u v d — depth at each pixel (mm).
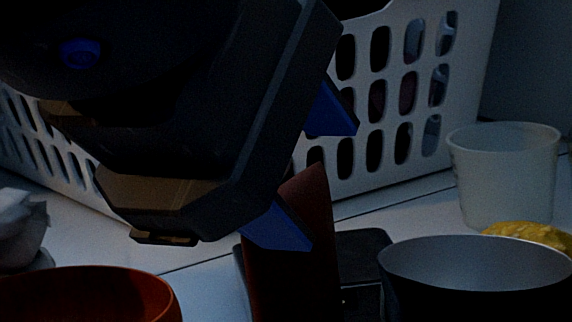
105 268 790
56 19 383
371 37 951
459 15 987
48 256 882
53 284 797
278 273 574
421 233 939
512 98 1135
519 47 1108
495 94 1150
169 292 753
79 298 801
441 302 633
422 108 1009
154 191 460
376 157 1044
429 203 993
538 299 634
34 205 797
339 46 972
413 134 1016
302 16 482
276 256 571
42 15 381
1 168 1149
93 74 406
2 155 1126
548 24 1074
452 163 925
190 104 431
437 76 1106
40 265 829
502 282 719
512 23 1105
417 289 637
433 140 1111
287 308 583
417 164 1033
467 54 1009
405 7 956
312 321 600
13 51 397
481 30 1007
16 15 380
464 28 996
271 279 572
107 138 444
